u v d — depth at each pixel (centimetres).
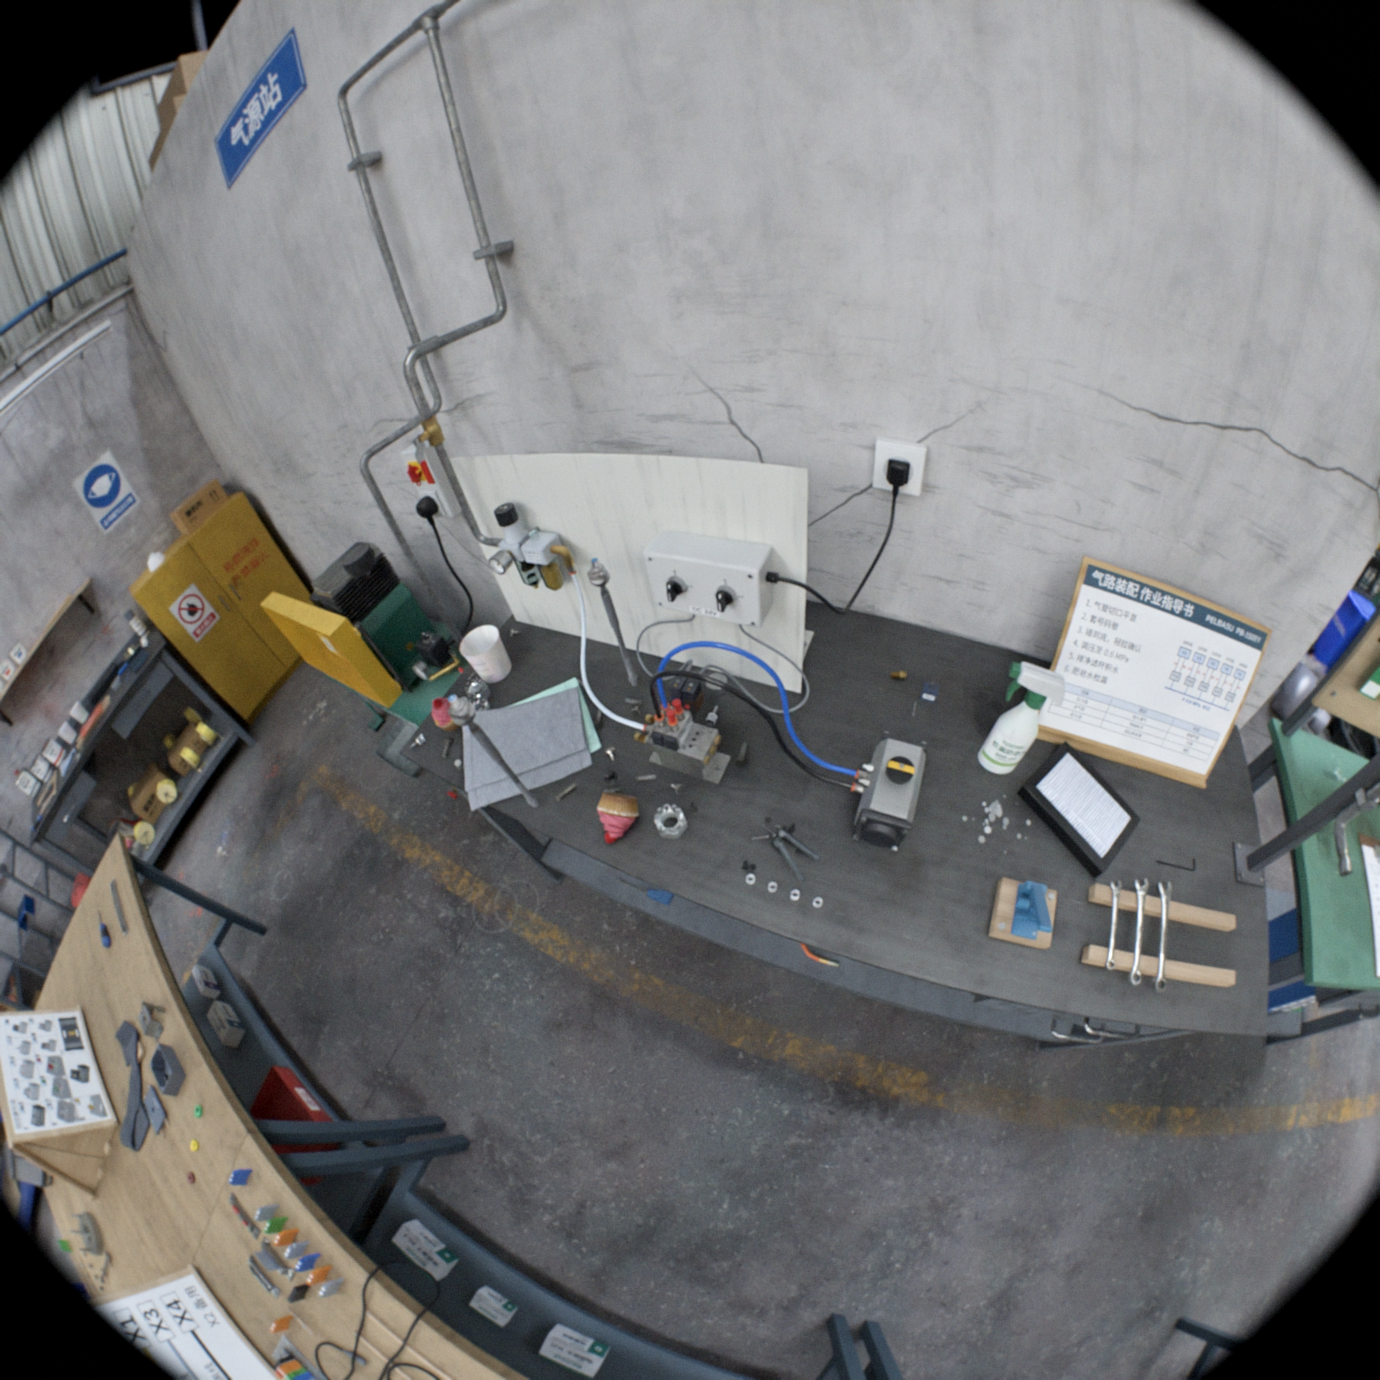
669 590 70.8
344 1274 27.6
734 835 74.3
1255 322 23.8
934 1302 51.9
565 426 97.2
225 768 209.2
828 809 74.7
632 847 75.2
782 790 78.0
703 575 69.1
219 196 54.7
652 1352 44.4
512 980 133.1
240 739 222.6
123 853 83.3
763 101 35.2
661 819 76.0
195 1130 38.5
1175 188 18.8
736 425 82.2
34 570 98.0
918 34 19.3
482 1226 79.9
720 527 69.2
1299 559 39.1
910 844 68.6
